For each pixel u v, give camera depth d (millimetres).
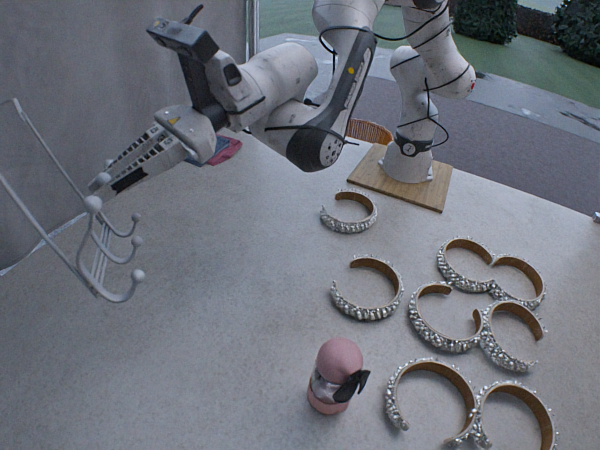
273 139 531
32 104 600
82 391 470
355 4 483
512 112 4122
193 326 594
